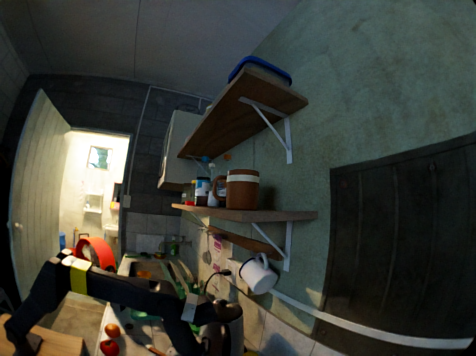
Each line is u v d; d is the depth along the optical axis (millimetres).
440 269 74
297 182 424
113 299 209
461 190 71
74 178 2295
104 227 2189
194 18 979
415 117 157
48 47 806
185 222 1442
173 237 1553
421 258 115
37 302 111
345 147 304
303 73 427
